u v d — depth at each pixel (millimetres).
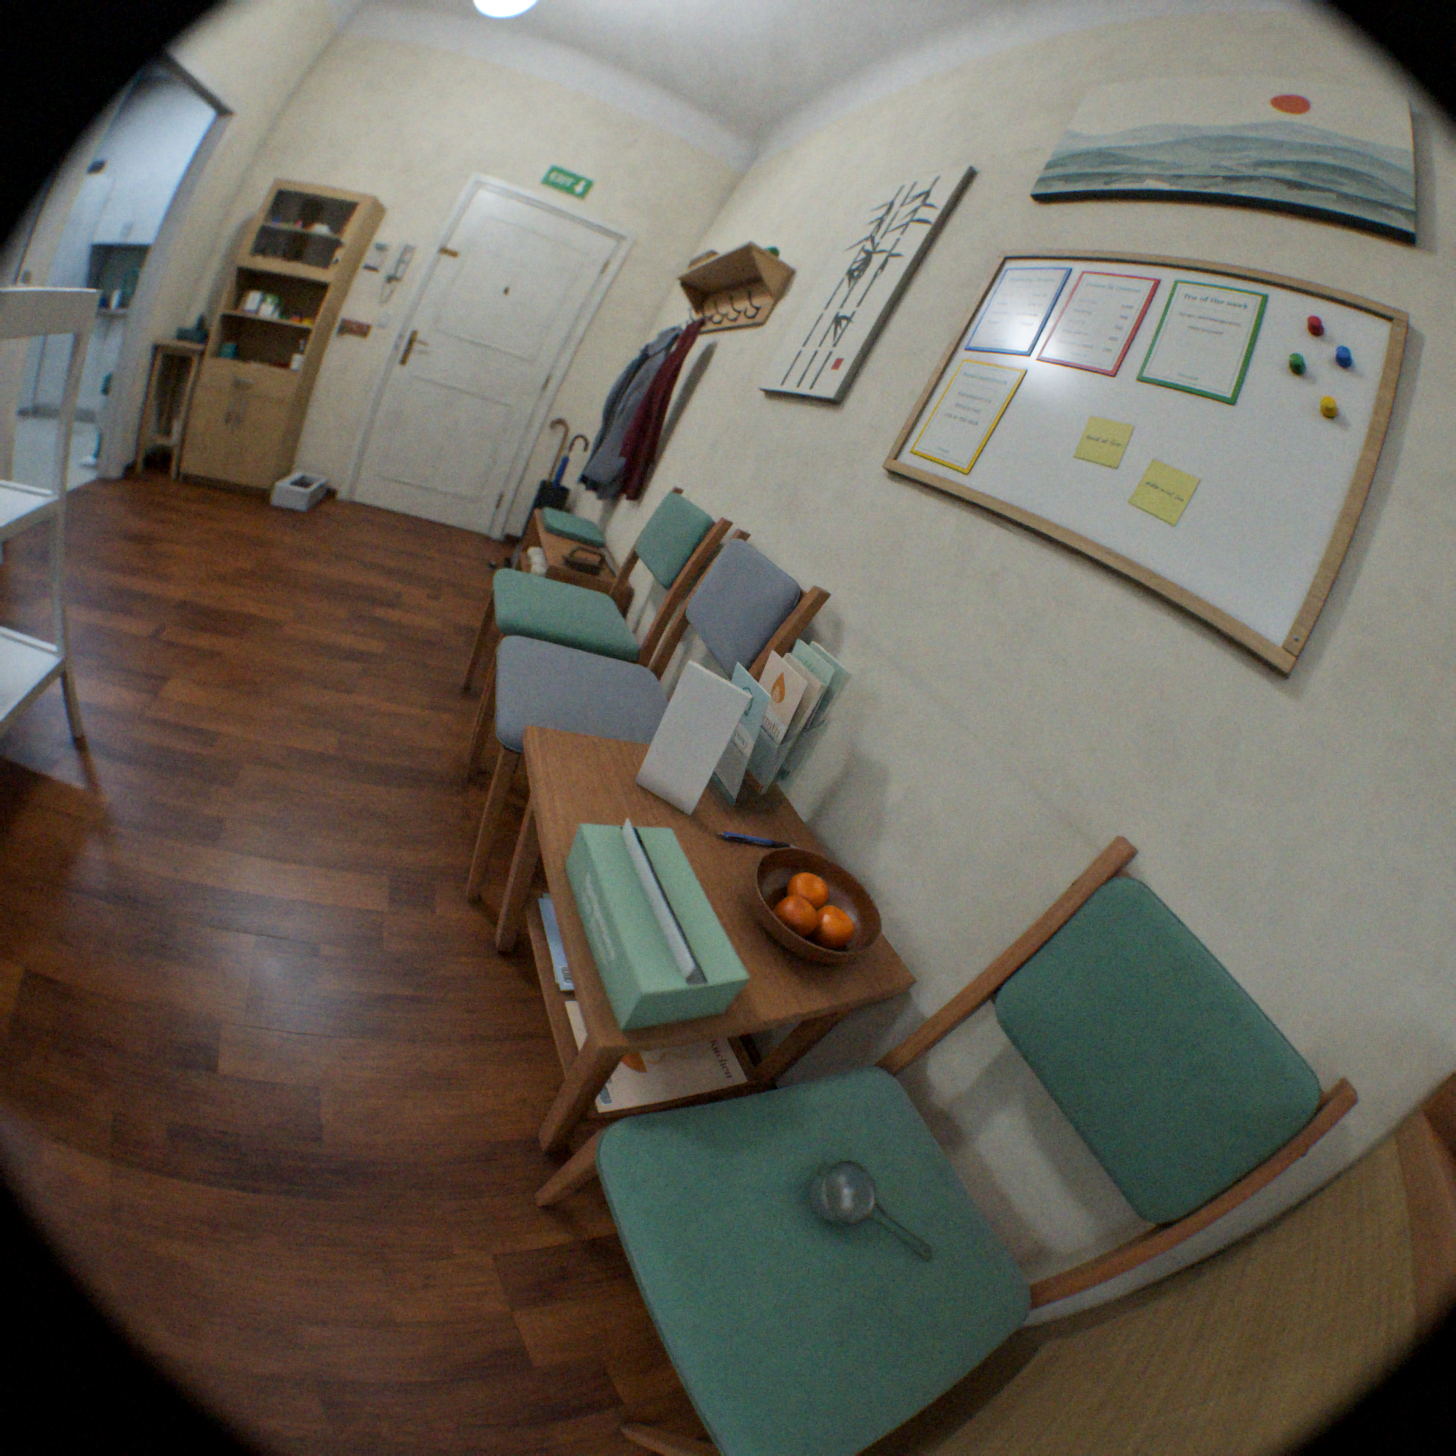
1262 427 418
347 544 2042
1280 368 384
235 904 641
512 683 993
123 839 518
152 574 1042
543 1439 200
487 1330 332
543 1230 522
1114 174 522
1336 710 359
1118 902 471
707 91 1664
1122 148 494
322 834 902
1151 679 548
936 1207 428
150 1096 275
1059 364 665
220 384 1443
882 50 1056
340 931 763
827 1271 328
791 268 1419
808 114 1689
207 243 986
